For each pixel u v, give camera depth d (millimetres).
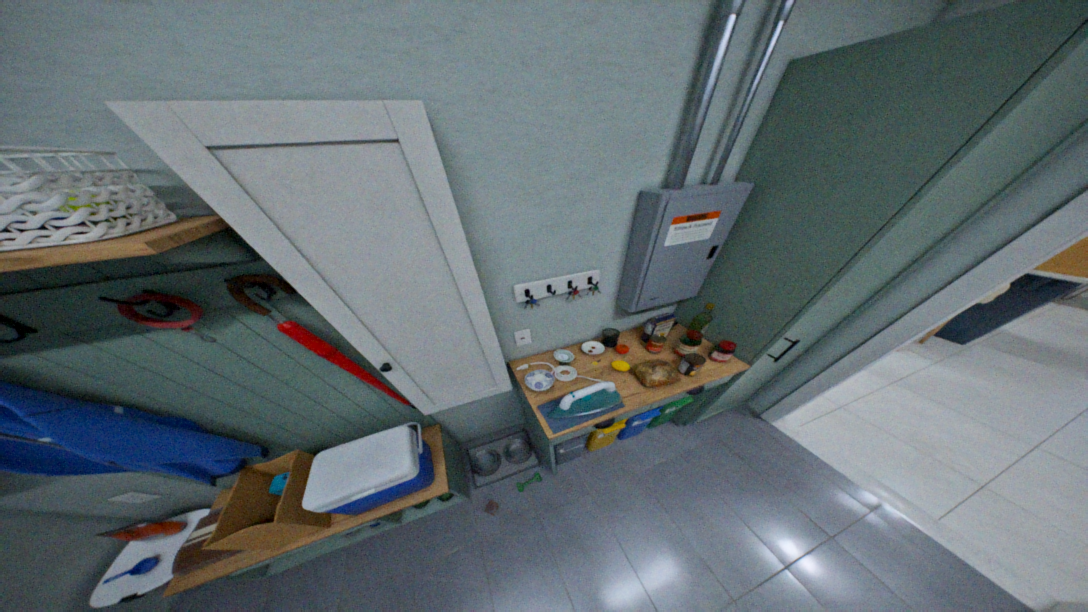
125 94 397
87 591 939
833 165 694
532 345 1203
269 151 412
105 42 363
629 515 1319
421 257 617
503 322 1030
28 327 526
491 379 1083
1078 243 1574
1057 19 417
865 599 1041
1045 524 1208
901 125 580
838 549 1171
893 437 1587
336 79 456
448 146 576
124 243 336
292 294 628
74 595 912
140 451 692
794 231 821
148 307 573
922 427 1632
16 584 825
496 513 1355
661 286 1051
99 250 330
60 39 352
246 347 731
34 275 491
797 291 873
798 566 1131
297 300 688
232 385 801
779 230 855
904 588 1061
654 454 1573
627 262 1005
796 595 1060
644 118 674
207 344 689
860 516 1267
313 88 455
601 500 1382
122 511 1052
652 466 1515
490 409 1502
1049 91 481
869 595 1050
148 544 1039
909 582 1074
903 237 725
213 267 563
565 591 1102
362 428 1188
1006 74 466
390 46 451
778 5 600
